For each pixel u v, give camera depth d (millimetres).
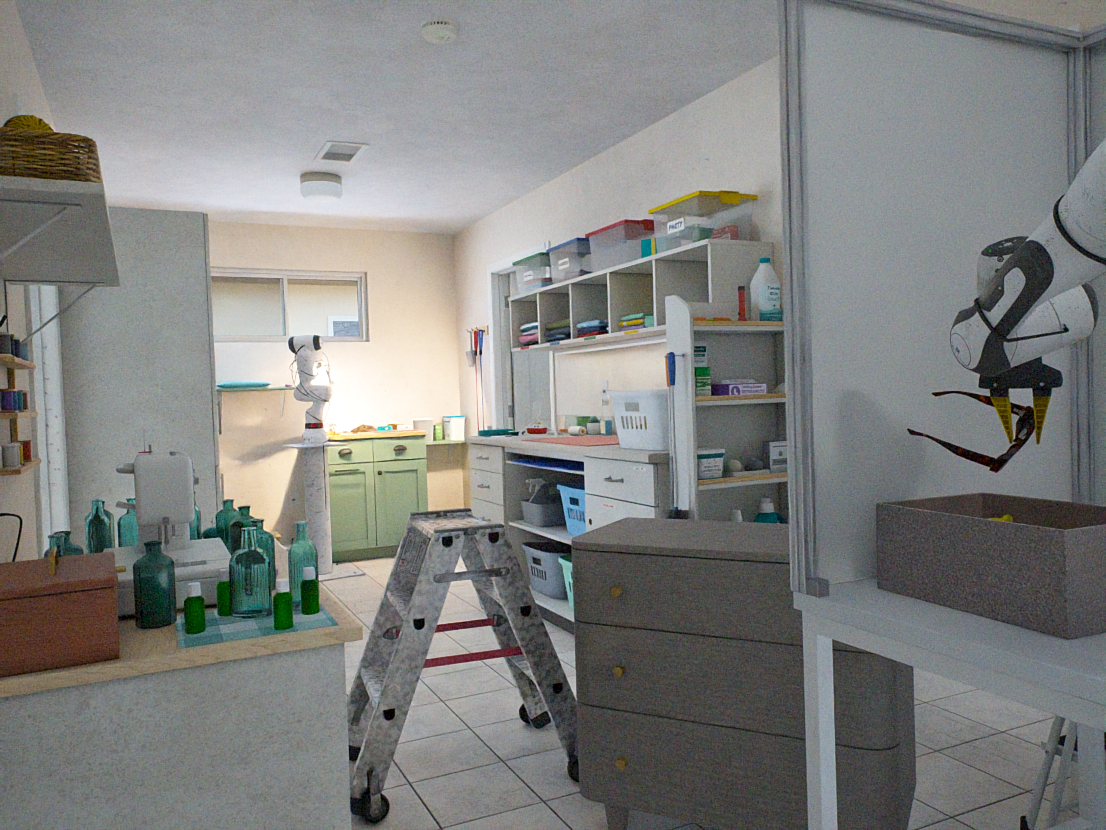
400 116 3937
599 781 2128
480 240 6322
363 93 3627
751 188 3531
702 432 3236
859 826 1845
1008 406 1359
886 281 1580
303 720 1479
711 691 1984
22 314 2502
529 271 4853
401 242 6660
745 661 1944
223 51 3155
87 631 1342
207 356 3823
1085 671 1047
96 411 3637
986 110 1689
